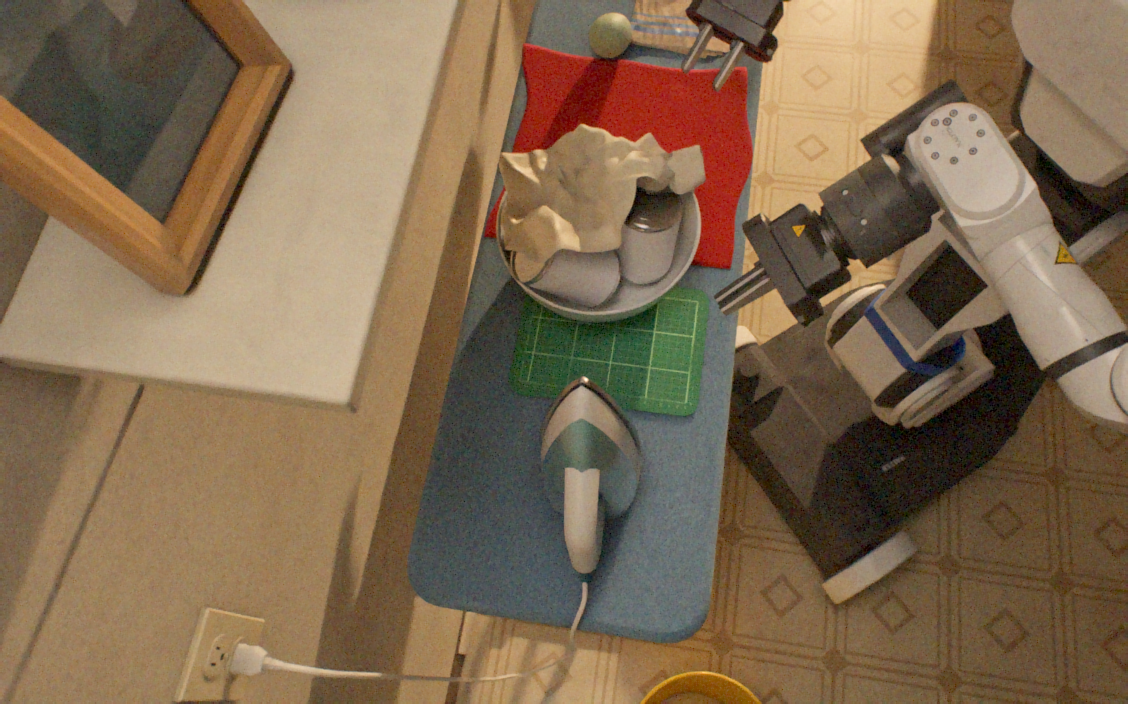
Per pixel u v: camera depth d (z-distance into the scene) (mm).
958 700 1684
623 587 967
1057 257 704
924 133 737
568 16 1289
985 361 1595
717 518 996
